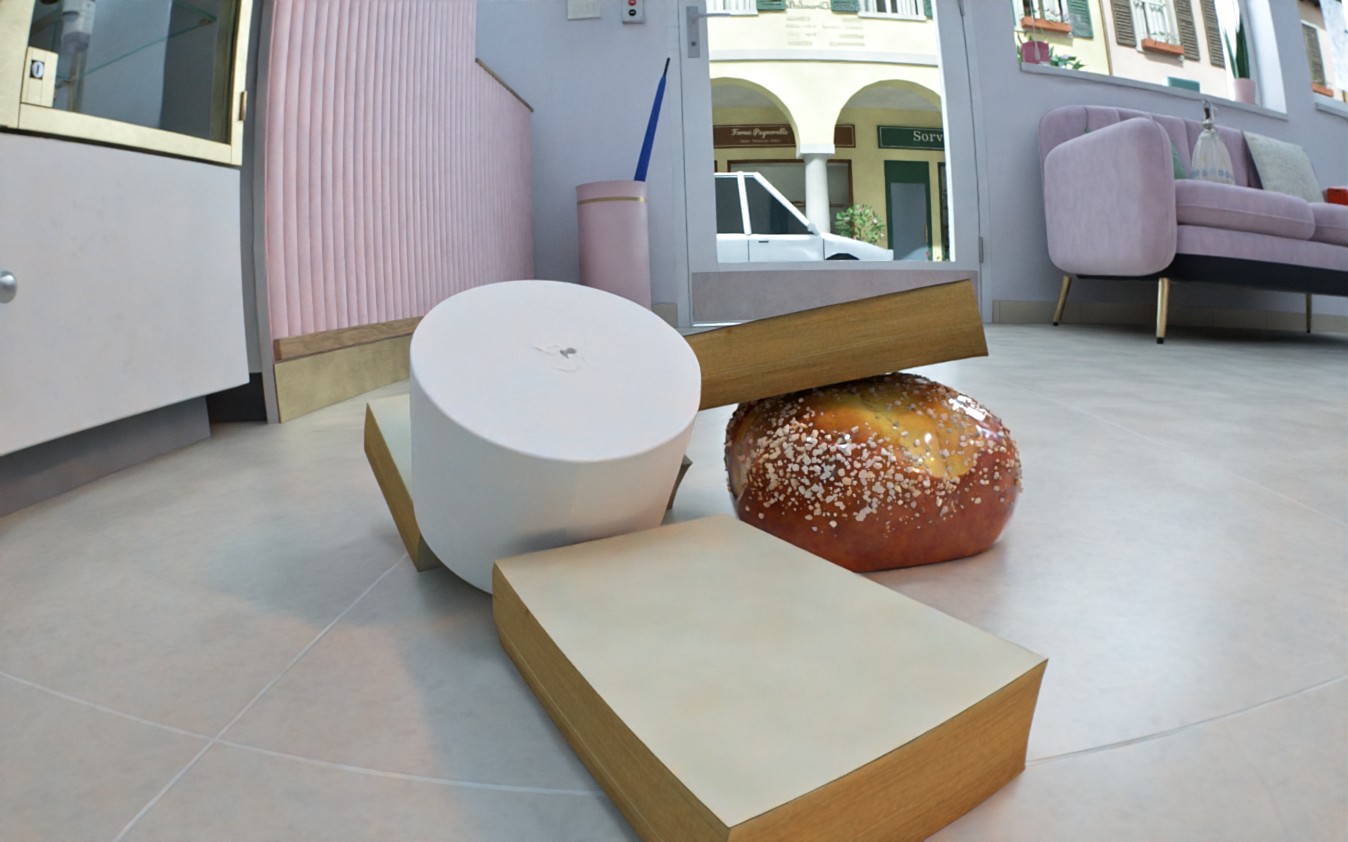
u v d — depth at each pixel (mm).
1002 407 777
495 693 250
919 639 199
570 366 312
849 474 333
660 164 2261
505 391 289
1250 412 682
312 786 184
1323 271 1435
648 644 207
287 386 871
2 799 132
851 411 361
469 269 1634
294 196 857
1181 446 553
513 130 1982
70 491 515
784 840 135
